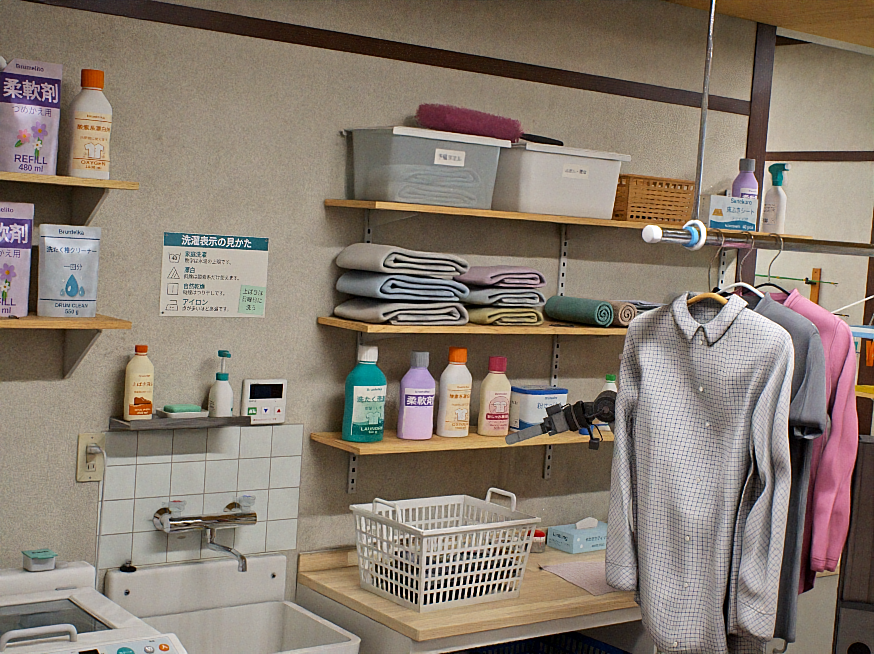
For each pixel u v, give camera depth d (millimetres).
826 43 4954
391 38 3709
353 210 3693
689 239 2689
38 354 3202
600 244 4261
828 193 6606
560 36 4073
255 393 3543
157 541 3439
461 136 3574
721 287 4604
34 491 3231
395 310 3529
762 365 2616
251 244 3511
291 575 3694
